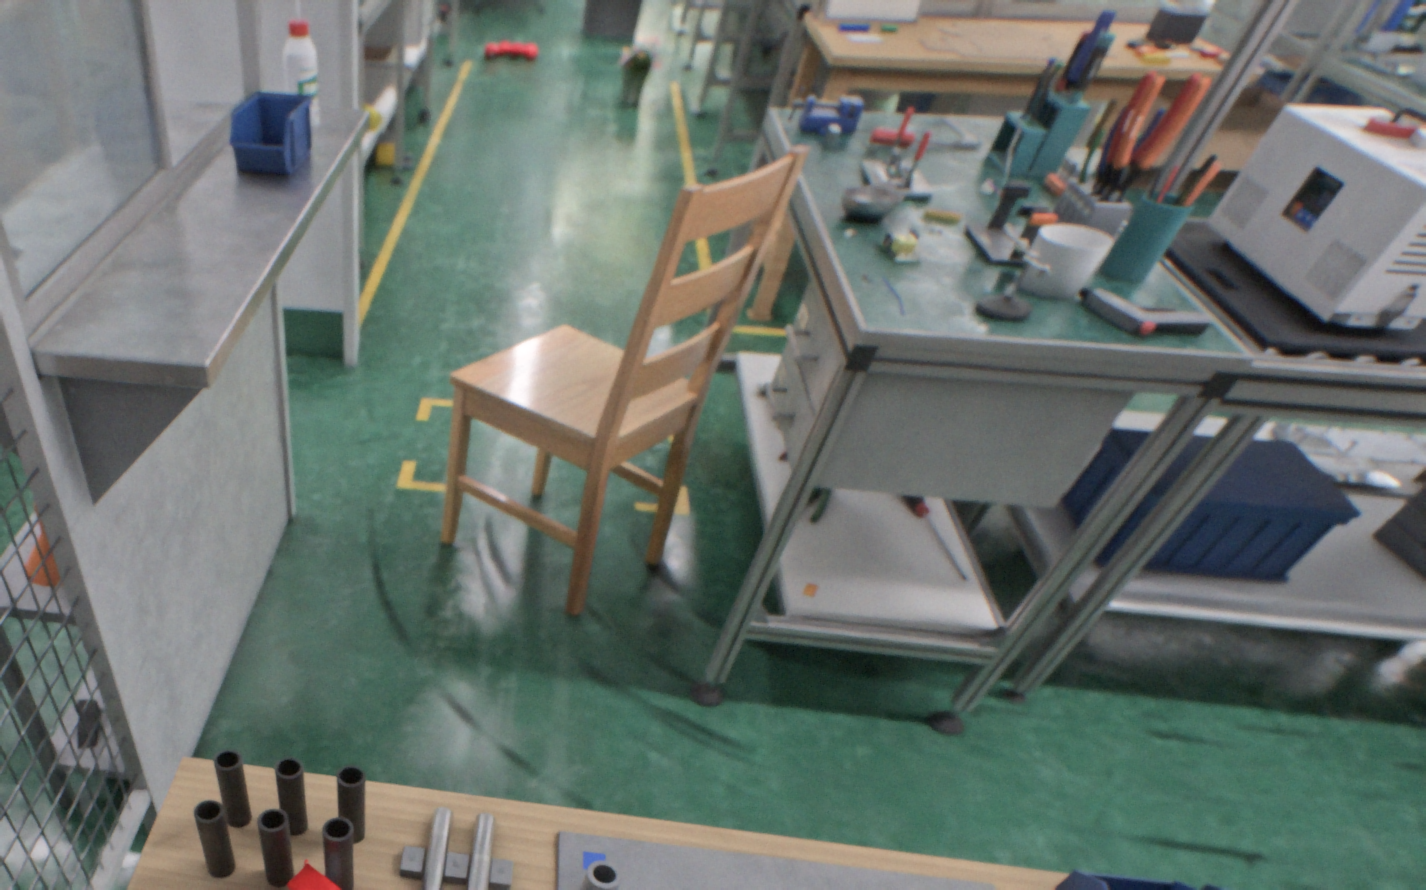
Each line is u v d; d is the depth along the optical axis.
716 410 2.861
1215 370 1.311
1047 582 1.639
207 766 0.889
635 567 2.323
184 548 1.668
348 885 0.781
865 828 1.771
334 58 2.447
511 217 3.997
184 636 1.739
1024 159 1.803
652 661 2.087
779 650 2.112
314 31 2.408
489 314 3.331
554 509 2.496
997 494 1.561
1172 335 1.337
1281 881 1.689
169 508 1.563
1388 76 3.499
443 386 2.965
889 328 1.352
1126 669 2.071
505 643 2.129
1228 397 1.443
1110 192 1.537
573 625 2.172
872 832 1.764
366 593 2.252
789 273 3.585
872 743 1.919
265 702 1.999
